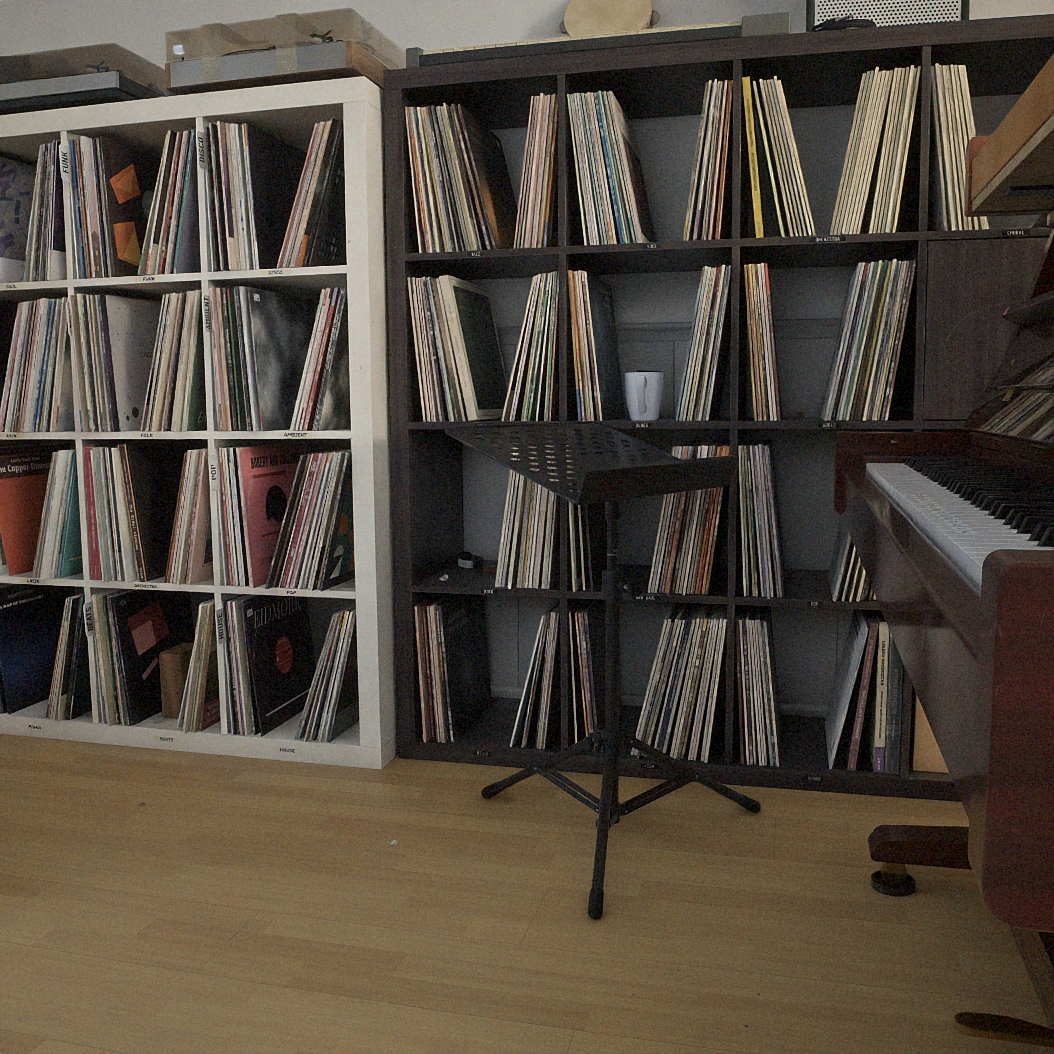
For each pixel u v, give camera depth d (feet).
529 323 7.250
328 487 7.464
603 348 7.502
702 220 7.019
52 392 7.976
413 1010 4.561
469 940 5.162
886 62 6.697
